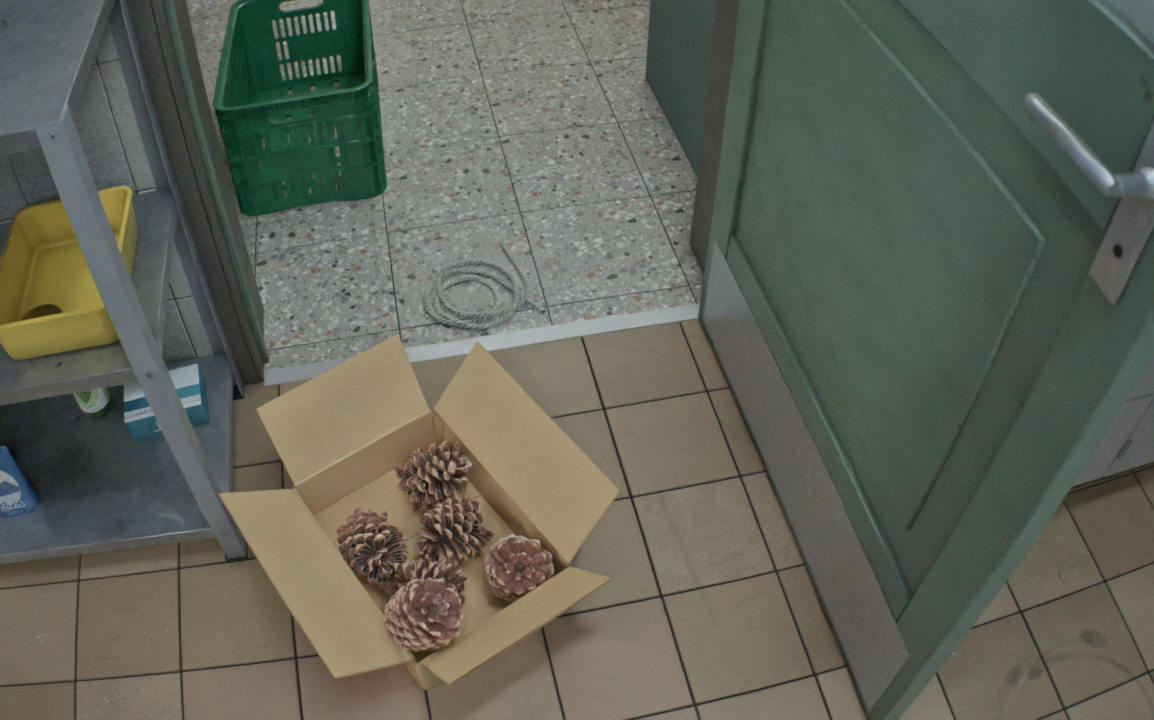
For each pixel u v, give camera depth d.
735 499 1.699
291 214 2.193
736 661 1.492
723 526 1.662
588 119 2.446
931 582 1.159
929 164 1.024
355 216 2.188
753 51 1.438
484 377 1.620
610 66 2.621
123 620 1.499
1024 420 0.916
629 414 1.823
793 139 1.375
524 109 2.473
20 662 1.424
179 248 1.572
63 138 0.941
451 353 1.914
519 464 1.559
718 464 1.749
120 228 1.397
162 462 1.602
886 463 1.258
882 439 1.260
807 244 1.398
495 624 1.379
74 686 1.408
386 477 1.709
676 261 2.100
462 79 2.570
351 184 2.185
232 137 2.016
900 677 1.277
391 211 2.199
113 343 1.250
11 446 1.609
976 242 0.961
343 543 1.521
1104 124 0.716
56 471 1.578
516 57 2.648
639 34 2.744
